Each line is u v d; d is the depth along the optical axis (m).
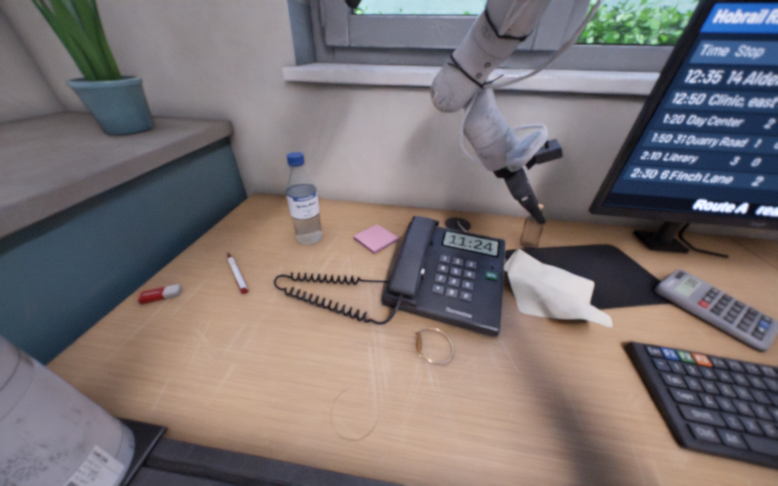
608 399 0.365
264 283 0.528
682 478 0.299
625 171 0.451
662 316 0.478
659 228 0.640
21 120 0.683
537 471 0.302
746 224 0.471
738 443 0.312
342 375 0.386
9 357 0.185
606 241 0.658
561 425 0.339
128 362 0.396
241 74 0.648
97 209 0.459
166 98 0.712
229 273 0.549
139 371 0.386
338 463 0.305
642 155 0.434
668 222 0.617
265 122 0.707
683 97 0.383
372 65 0.682
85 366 0.391
